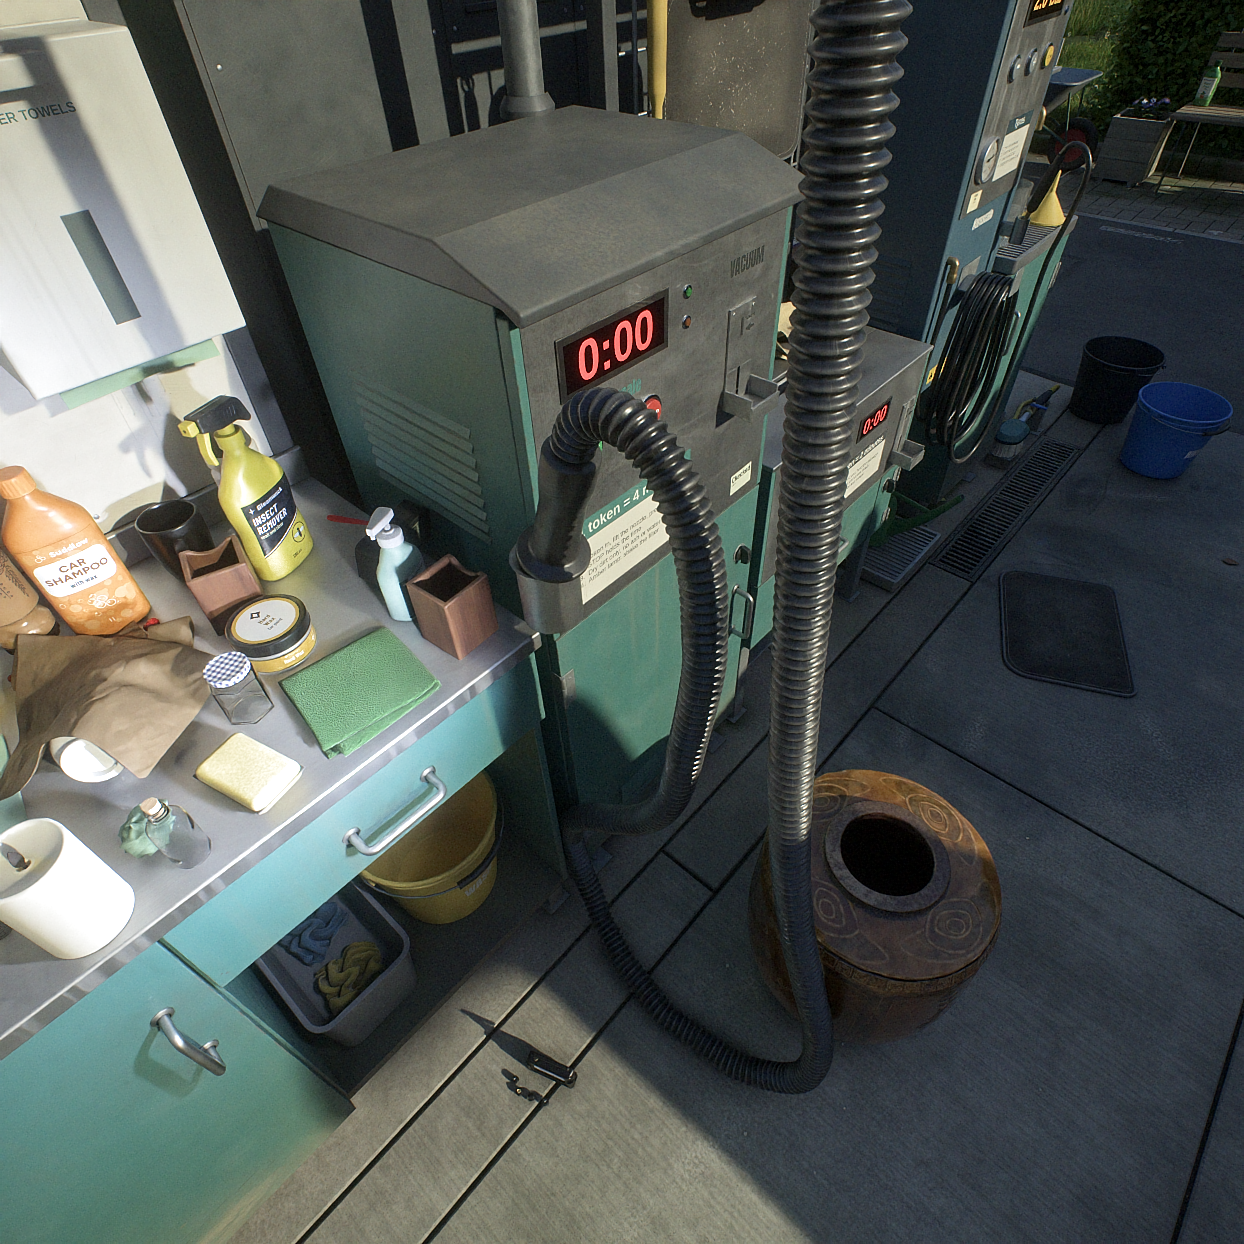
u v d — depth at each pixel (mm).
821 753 1901
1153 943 1541
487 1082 1402
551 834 1441
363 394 1085
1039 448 2860
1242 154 5224
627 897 1648
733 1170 1294
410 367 958
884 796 1297
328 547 1162
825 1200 1260
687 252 885
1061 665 2073
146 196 851
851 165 391
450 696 939
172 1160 965
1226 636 2140
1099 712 1964
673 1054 1425
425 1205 1274
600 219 857
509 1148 1327
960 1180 1274
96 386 949
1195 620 2189
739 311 1069
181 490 1162
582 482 754
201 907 798
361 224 841
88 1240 913
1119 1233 1218
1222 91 5242
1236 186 5041
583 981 1525
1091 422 2981
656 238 862
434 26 1304
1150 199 4909
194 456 1153
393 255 831
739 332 1095
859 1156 1302
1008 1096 1358
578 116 1156
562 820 1427
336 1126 1263
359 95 1264
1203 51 5195
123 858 794
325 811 859
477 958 1443
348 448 1247
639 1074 1403
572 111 1183
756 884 1304
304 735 903
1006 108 1526
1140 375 2771
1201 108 4783
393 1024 1364
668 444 653
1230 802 1765
